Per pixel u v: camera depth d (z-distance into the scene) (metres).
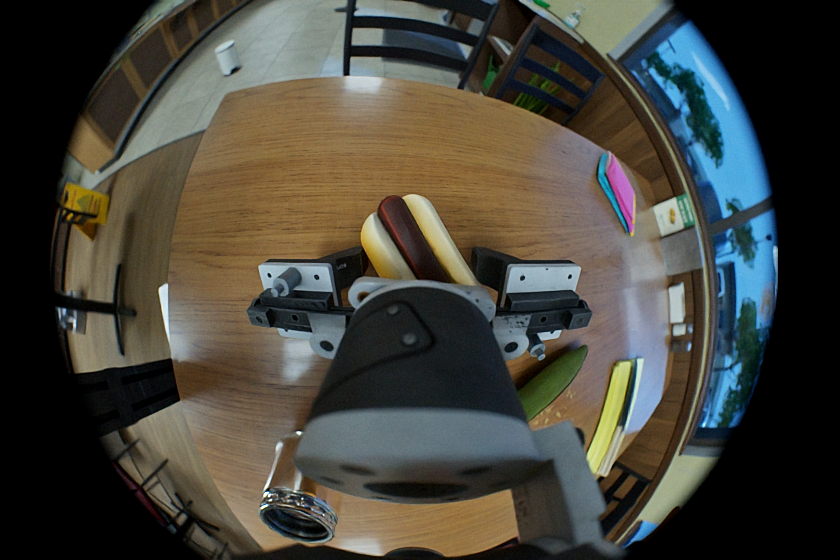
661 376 0.297
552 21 0.477
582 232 0.261
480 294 0.076
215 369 0.130
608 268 0.266
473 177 0.229
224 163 0.167
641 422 0.247
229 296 0.148
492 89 1.023
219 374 0.130
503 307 0.096
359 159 0.202
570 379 0.172
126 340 0.439
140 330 0.513
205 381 0.123
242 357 0.141
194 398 0.113
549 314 0.090
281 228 0.172
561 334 0.217
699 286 0.292
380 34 1.334
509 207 0.232
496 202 0.229
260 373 0.142
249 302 0.153
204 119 0.831
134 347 0.463
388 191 0.202
